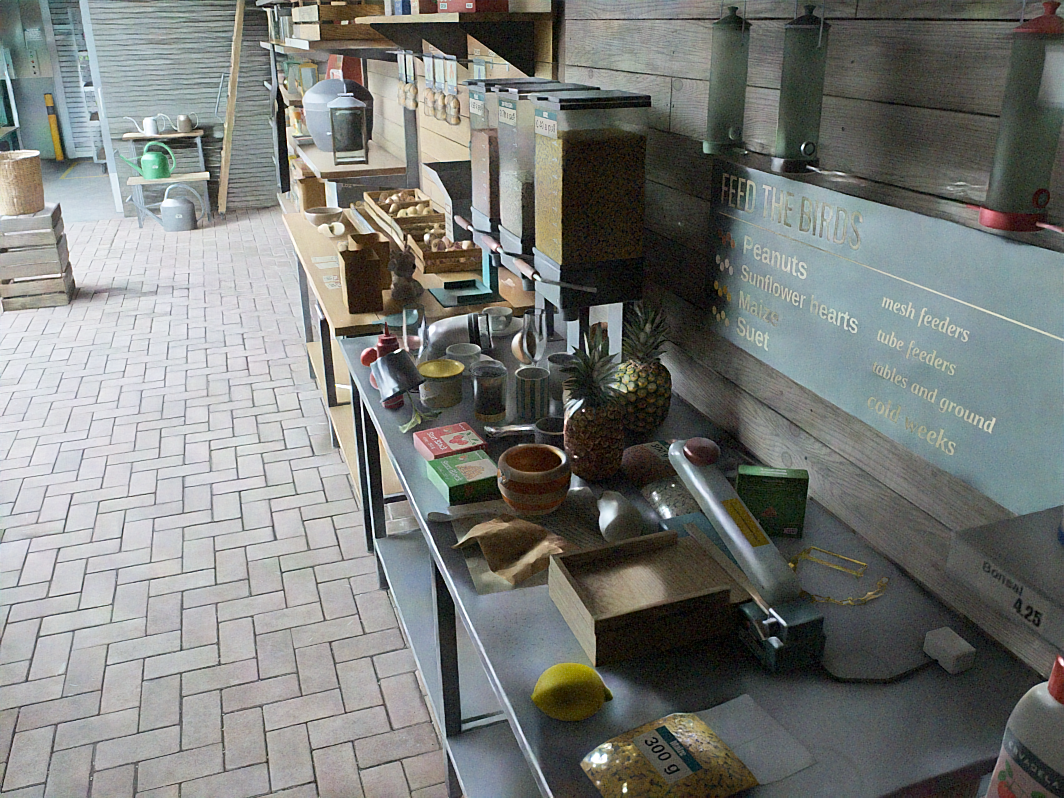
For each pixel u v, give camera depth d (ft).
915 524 4.626
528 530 5.181
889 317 4.557
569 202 6.053
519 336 7.783
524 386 6.646
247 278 20.848
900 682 4.027
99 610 9.058
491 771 6.250
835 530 5.244
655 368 6.337
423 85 13.648
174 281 20.687
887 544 4.860
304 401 14.059
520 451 5.583
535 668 4.149
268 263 22.117
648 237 7.107
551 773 3.562
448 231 9.460
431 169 8.978
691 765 3.413
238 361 15.732
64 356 16.060
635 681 4.061
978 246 3.941
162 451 12.450
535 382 6.620
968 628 4.378
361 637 8.662
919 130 4.218
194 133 26.495
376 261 9.071
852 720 3.812
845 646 4.269
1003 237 3.804
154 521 10.716
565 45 8.348
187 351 16.288
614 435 5.640
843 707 3.886
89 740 7.387
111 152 27.332
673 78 6.379
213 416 13.543
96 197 31.008
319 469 11.923
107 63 25.902
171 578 9.594
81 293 19.845
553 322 8.408
